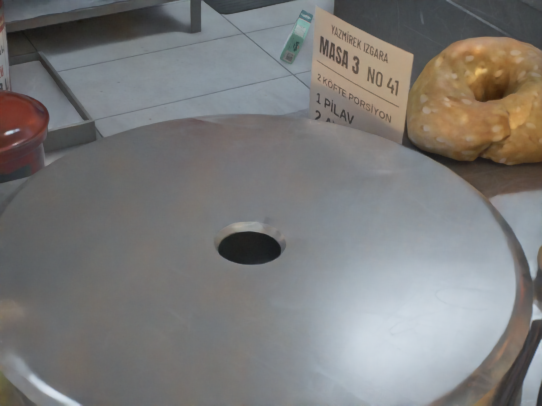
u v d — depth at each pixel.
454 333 0.371
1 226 0.426
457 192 0.452
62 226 0.427
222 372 0.353
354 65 0.526
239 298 0.387
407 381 0.349
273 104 2.517
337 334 0.370
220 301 0.385
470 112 0.582
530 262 0.518
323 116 0.567
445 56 0.624
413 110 0.609
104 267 0.403
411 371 0.354
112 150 0.480
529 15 0.868
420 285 0.395
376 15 1.093
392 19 1.066
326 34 0.539
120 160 0.473
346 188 0.454
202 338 0.367
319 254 0.411
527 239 0.535
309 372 0.353
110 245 0.416
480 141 0.576
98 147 0.483
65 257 0.408
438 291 0.392
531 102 0.586
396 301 0.386
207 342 0.366
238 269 0.403
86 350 0.362
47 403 0.343
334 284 0.395
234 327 0.373
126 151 0.480
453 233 0.425
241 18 2.970
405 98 0.503
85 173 0.463
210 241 0.419
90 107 2.496
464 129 0.578
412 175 0.464
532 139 0.581
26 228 0.425
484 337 0.369
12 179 1.946
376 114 0.525
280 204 0.442
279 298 0.387
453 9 0.965
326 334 0.370
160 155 0.477
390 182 0.458
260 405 0.339
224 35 2.866
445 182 0.459
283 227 0.428
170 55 2.752
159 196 0.447
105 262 0.406
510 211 0.558
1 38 2.212
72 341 0.366
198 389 0.345
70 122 2.361
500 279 0.398
